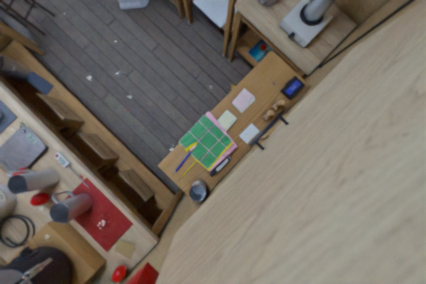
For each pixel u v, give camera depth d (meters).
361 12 0.942
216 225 0.294
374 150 0.147
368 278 0.086
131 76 1.649
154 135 1.627
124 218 0.705
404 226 0.091
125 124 1.629
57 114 1.208
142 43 1.664
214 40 1.668
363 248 0.098
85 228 0.703
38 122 0.733
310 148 0.241
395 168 0.120
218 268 0.194
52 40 1.660
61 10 1.673
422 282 0.072
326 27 0.997
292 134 0.348
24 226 0.706
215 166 0.673
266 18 0.997
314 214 0.145
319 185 0.168
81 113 1.410
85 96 1.638
